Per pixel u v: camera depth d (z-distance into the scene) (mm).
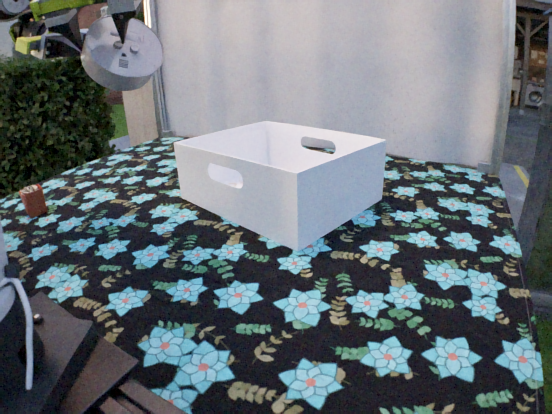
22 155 1862
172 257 487
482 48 703
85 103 2187
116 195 730
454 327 332
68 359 232
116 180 829
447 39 725
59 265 468
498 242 482
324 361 308
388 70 850
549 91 1154
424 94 813
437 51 749
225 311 379
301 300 393
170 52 1144
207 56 1074
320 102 958
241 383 288
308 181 461
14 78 1640
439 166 835
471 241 491
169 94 1223
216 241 527
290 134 757
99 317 366
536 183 1306
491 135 772
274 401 269
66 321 272
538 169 1291
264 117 1080
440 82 780
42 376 212
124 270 457
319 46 888
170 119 1269
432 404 251
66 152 2111
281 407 263
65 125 2143
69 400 211
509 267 420
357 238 518
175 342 335
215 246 513
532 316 327
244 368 304
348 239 517
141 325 357
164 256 490
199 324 360
